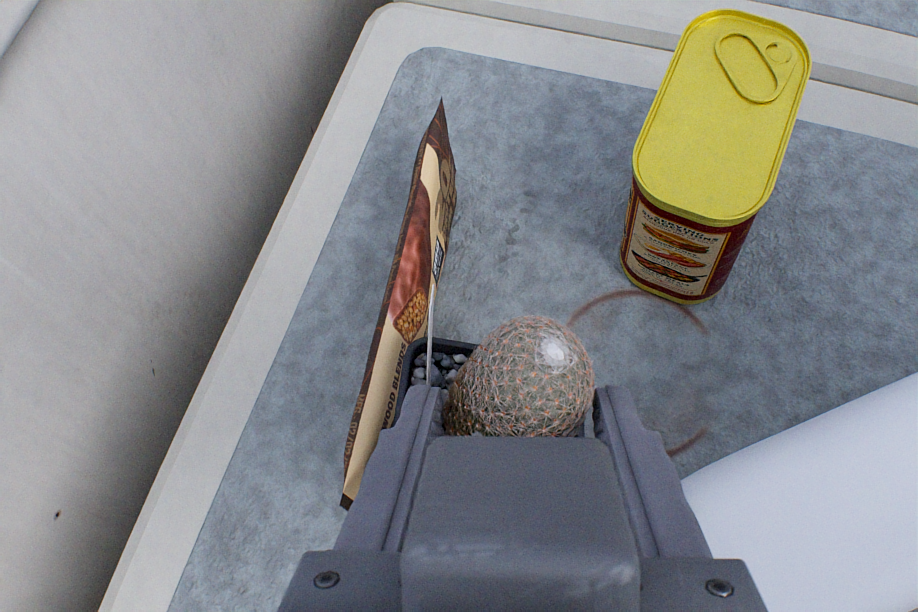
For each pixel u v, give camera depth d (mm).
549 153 407
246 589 333
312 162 426
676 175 298
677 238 312
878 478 231
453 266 386
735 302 359
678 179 298
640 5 443
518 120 419
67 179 408
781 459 248
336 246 400
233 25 521
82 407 464
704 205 291
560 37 441
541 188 399
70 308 434
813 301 354
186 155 505
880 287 353
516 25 452
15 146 368
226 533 344
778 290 359
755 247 369
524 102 423
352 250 398
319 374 371
